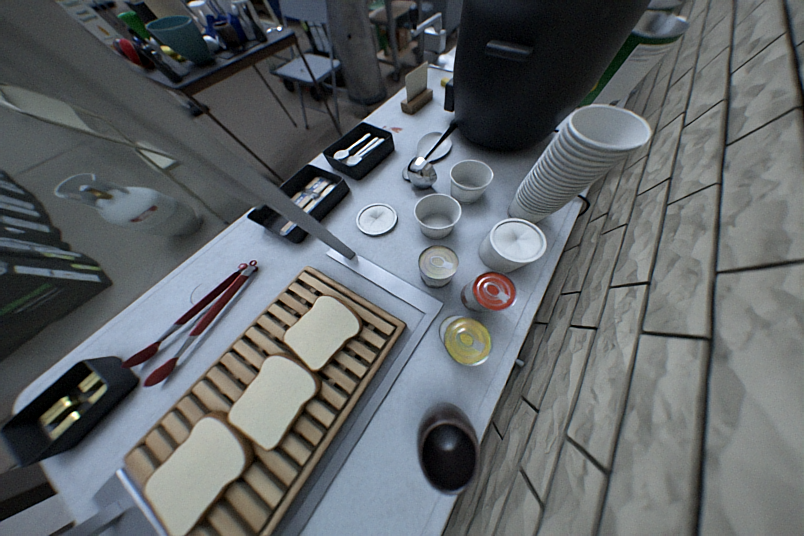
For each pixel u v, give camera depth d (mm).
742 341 171
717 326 191
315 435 249
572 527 200
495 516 285
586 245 492
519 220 330
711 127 345
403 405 288
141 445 257
